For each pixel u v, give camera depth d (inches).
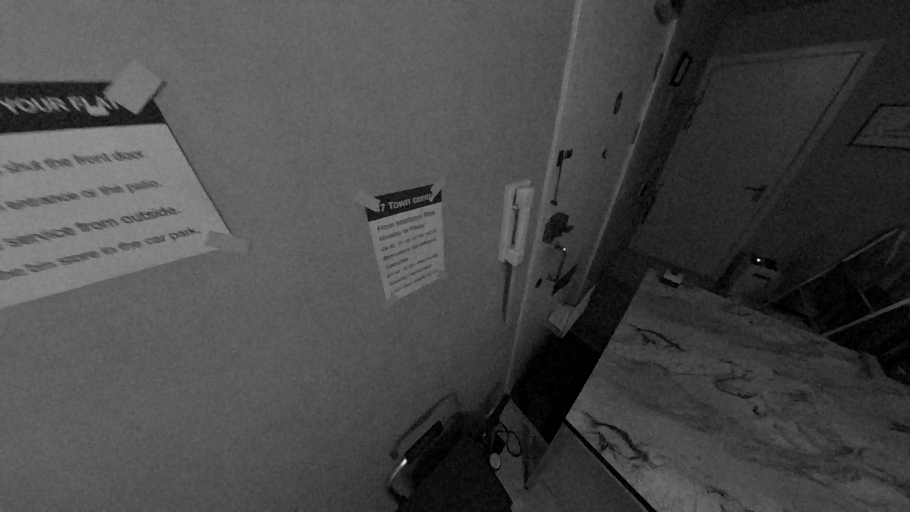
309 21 7.80
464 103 13.55
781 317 59.69
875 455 17.03
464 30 11.75
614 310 77.20
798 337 28.09
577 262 49.48
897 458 16.58
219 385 10.36
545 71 17.35
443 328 22.00
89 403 7.47
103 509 8.82
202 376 9.74
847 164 54.36
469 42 12.21
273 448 13.92
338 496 21.44
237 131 7.67
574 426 22.13
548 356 63.76
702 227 85.19
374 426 20.72
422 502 23.09
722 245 81.70
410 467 31.06
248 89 7.46
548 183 23.77
